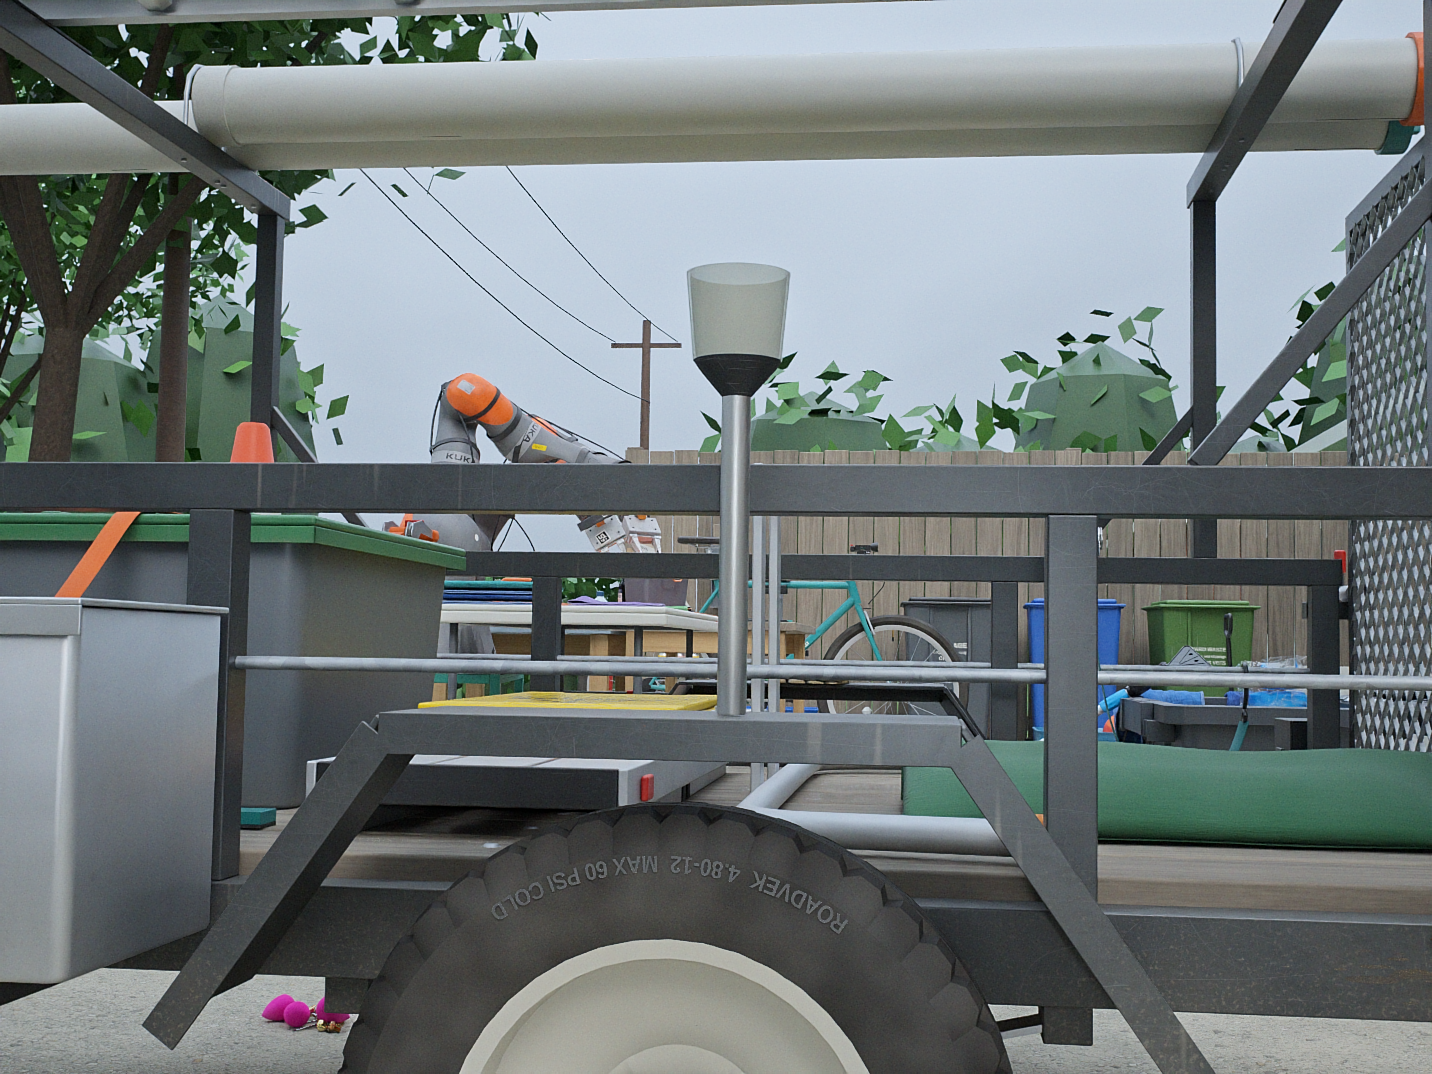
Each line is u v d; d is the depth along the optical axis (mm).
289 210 2859
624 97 2436
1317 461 9566
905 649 9769
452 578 4720
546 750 1229
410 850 1491
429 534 2827
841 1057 1229
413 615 2211
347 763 1246
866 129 2443
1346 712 3903
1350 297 1365
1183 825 1611
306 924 1417
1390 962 1313
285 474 1451
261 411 2793
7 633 1191
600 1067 1314
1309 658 2585
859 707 9777
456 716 1238
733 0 1973
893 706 9755
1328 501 1347
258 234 2815
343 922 1414
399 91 2474
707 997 1293
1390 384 2339
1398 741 2285
